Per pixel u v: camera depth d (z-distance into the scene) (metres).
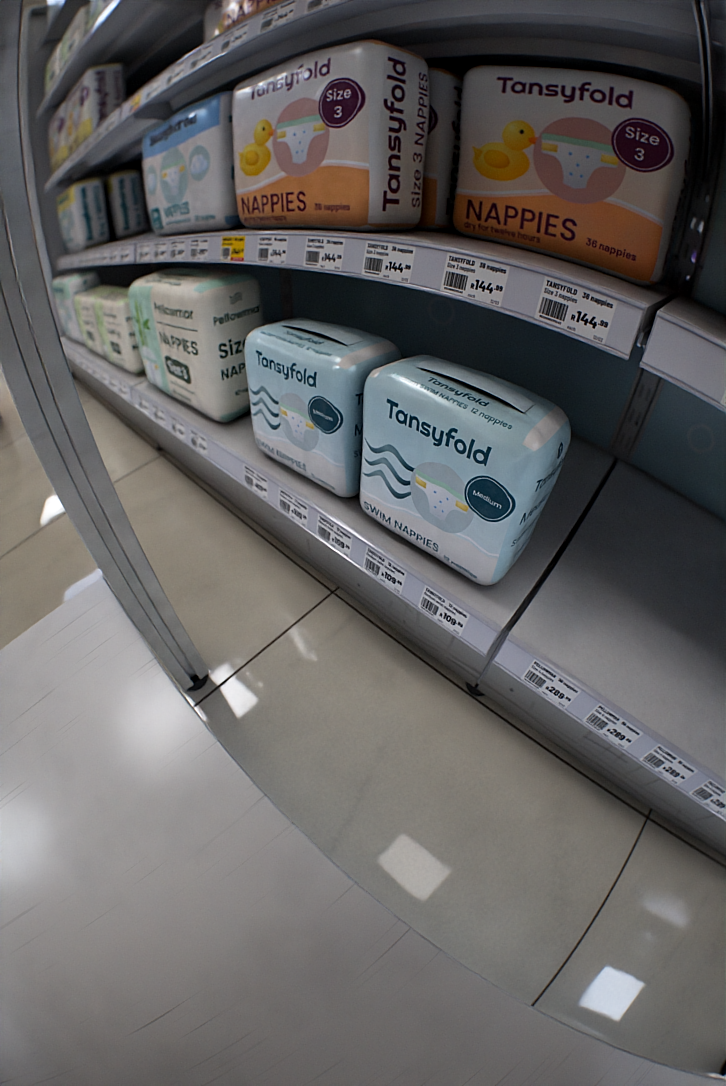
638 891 0.342
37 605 0.624
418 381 0.360
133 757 0.267
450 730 0.521
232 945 0.182
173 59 0.547
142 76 0.604
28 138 0.606
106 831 0.223
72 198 0.744
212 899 0.203
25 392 0.207
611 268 0.321
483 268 0.284
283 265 0.414
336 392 0.415
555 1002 0.257
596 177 0.260
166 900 0.197
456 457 0.354
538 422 0.321
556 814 0.434
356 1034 0.141
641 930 0.303
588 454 0.647
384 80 0.230
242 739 0.504
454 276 0.304
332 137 0.291
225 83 0.364
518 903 0.359
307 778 0.474
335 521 0.511
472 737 0.514
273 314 1.054
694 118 0.218
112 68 0.400
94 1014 0.119
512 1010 0.147
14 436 1.055
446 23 0.188
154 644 0.435
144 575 0.377
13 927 0.148
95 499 0.306
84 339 0.979
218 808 0.249
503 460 0.322
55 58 0.356
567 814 0.432
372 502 0.475
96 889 0.191
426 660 0.594
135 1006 0.134
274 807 0.253
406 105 0.264
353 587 0.629
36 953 0.140
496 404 0.338
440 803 0.454
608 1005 0.236
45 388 0.225
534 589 0.485
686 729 0.322
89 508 0.305
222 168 0.410
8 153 0.101
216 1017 0.141
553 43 0.194
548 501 0.553
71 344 1.109
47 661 0.313
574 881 0.369
